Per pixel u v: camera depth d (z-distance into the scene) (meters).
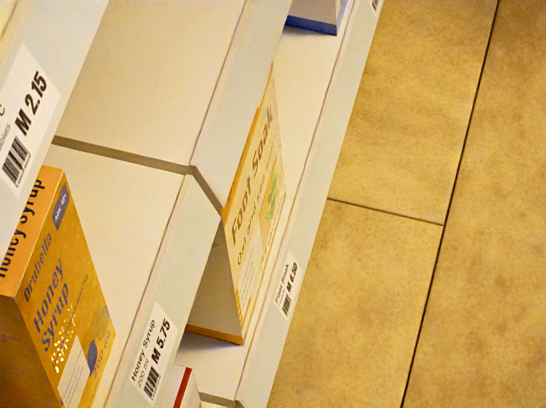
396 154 1.361
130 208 0.815
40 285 0.644
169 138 0.838
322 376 1.250
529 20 1.430
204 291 1.047
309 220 1.178
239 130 0.869
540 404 1.222
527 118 1.371
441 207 1.328
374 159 1.360
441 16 1.440
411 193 1.338
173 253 0.803
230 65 0.859
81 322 0.711
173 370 0.949
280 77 1.229
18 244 0.629
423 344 1.259
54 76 0.555
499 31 1.426
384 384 1.242
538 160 1.346
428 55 1.417
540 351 1.247
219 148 0.847
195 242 0.824
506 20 1.432
